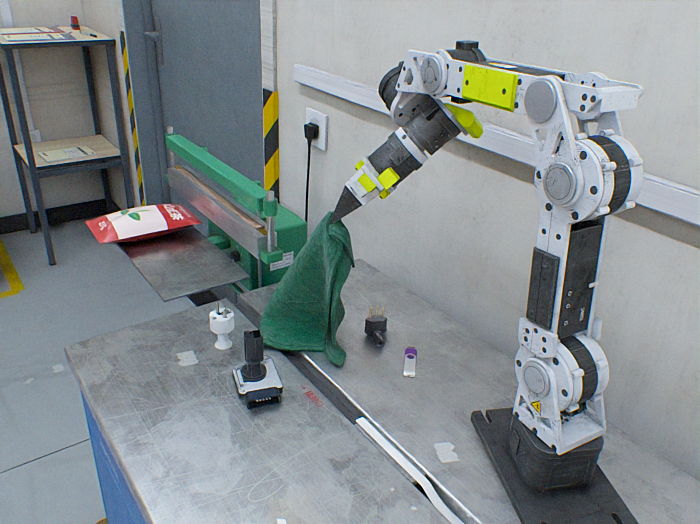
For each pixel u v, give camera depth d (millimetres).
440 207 1142
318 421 820
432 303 1229
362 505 700
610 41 798
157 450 761
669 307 819
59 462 1713
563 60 860
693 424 831
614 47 795
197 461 748
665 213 775
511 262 1030
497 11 931
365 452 773
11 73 2338
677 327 816
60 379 2031
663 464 777
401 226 1252
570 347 673
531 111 612
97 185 3166
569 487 716
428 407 854
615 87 583
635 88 580
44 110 2879
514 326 1060
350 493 714
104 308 2428
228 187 1207
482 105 1000
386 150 824
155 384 873
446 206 1128
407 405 856
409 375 907
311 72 1351
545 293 650
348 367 928
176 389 865
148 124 2524
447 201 1122
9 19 2639
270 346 958
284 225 1336
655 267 822
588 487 724
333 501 703
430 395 878
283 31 1442
